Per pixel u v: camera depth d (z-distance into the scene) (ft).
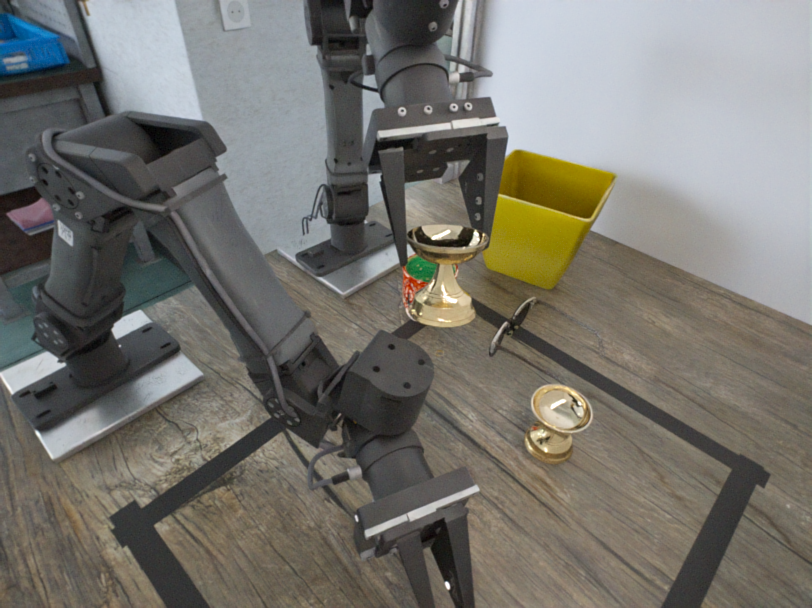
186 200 1.235
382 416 1.364
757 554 1.808
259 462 1.989
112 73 5.669
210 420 2.128
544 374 2.407
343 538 1.779
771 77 2.410
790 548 1.831
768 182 2.605
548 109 3.241
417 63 1.314
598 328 2.671
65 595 1.614
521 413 2.226
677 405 2.301
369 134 1.334
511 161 3.045
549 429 1.906
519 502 1.910
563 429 1.952
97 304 1.823
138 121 1.366
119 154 1.159
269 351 1.404
